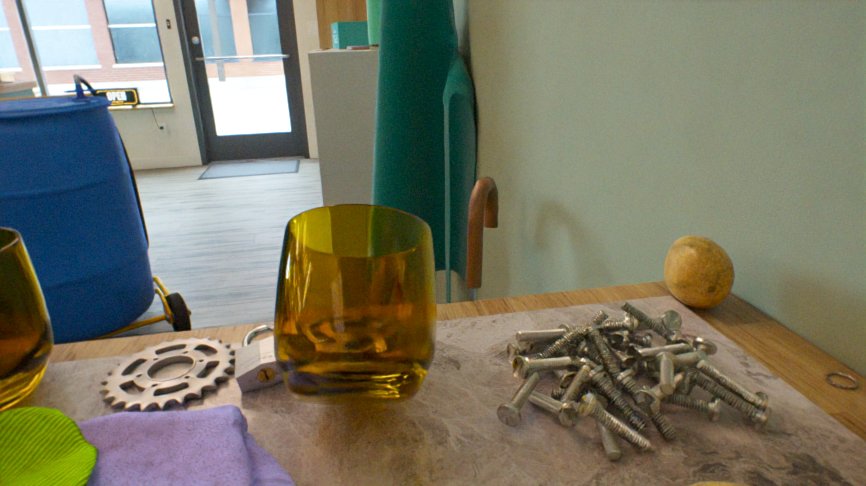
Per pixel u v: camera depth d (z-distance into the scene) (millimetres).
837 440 245
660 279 485
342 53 1477
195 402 285
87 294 1904
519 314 365
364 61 1494
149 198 4104
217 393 292
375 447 250
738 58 369
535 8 722
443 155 1224
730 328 345
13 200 1725
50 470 211
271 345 307
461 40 1148
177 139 5070
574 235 661
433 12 1090
